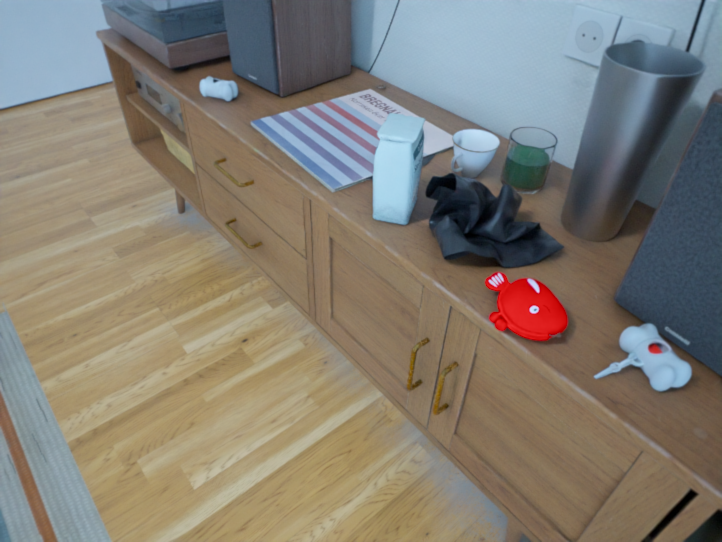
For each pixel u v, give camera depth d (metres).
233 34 1.208
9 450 1.161
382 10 1.259
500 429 0.799
